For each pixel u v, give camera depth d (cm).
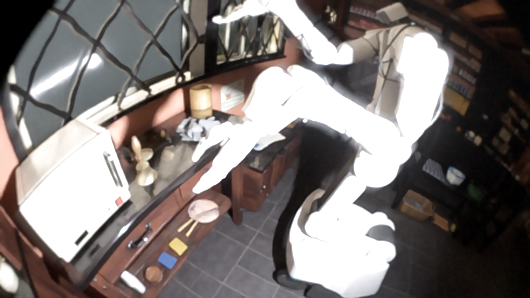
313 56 66.9
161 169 66.2
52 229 27.4
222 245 136.0
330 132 265.9
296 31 60.0
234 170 113.5
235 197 128.6
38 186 22.2
